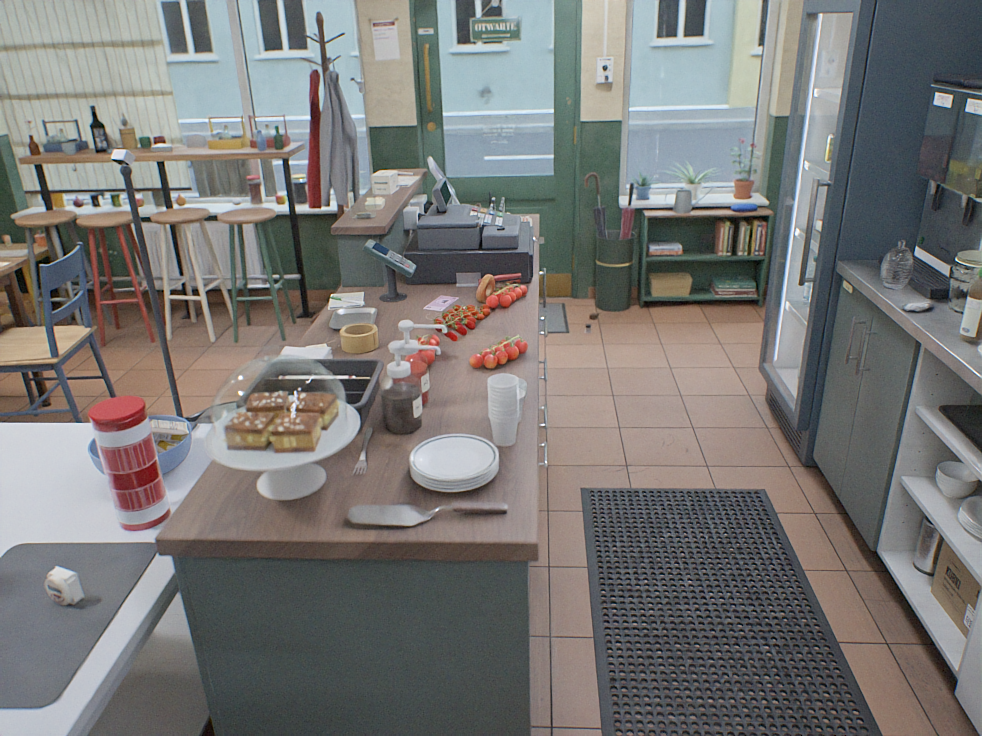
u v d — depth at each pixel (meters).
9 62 4.784
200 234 5.022
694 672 2.196
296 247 4.823
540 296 5.173
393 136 4.790
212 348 4.557
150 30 4.653
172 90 4.793
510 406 1.536
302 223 5.054
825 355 2.941
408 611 1.372
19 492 1.864
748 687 2.138
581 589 2.540
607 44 4.500
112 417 1.595
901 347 2.296
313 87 4.373
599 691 2.150
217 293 5.286
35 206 5.288
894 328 2.341
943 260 2.469
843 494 2.741
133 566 1.586
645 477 3.141
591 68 4.559
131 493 1.665
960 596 2.148
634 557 2.674
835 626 2.352
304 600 1.376
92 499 1.826
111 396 3.764
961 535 2.095
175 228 4.823
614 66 4.547
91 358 4.477
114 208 5.153
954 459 2.334
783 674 2.175
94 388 4.097
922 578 2.361
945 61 2.500
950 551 2.194
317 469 1.483
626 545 2.728
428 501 1.404
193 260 4.504
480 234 2.630
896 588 2.496
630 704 2.098
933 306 2.282
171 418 2.028
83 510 1.785
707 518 2.856
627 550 2.702
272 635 1.415
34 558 1.621
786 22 4.396
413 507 1.376
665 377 3.997
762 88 4.700
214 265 4.719
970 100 2.221
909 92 2.544
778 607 2.420
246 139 4.726
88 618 1.449
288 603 1.381
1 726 1.234
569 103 4.658
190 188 5.048
